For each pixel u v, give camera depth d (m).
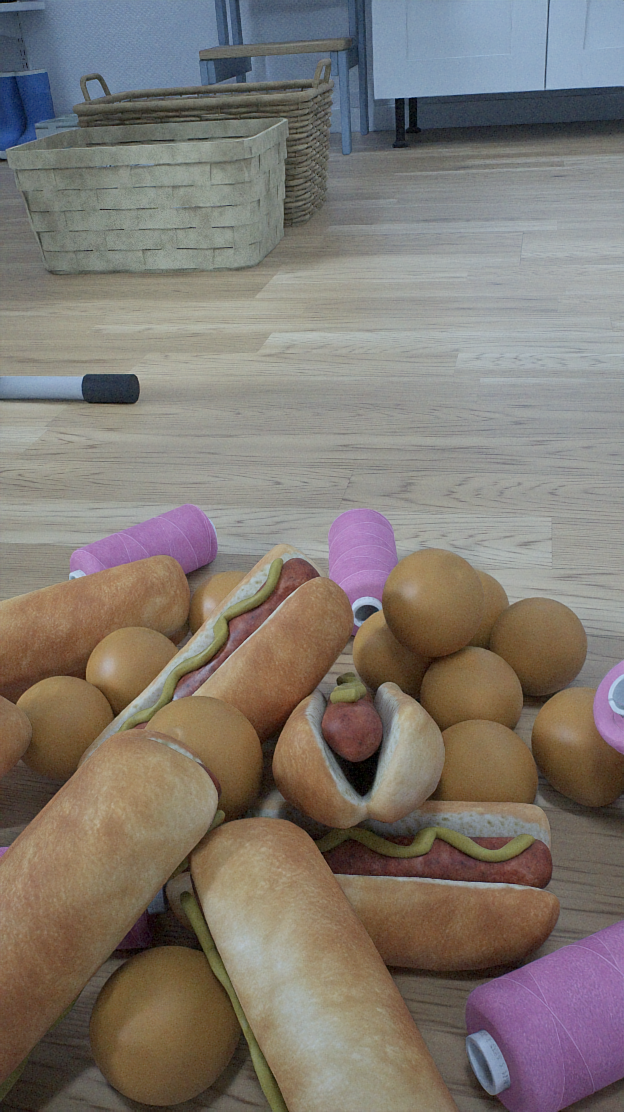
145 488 0.764
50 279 1.391
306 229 1.566
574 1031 0.306
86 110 1.533
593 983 0.316
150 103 1.509
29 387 0.940
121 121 1.539
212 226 1.322
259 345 1.059
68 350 1.091
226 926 0.306
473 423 0.831
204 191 1.296
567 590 0.596
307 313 1.153
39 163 1.318
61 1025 0.363
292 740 0.341
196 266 1.361
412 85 2.167
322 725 0.346
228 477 0.771
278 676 0.411
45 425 0.897
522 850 0.360
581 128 2.363
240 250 1.340
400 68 2.155
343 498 0.725
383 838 0.377
